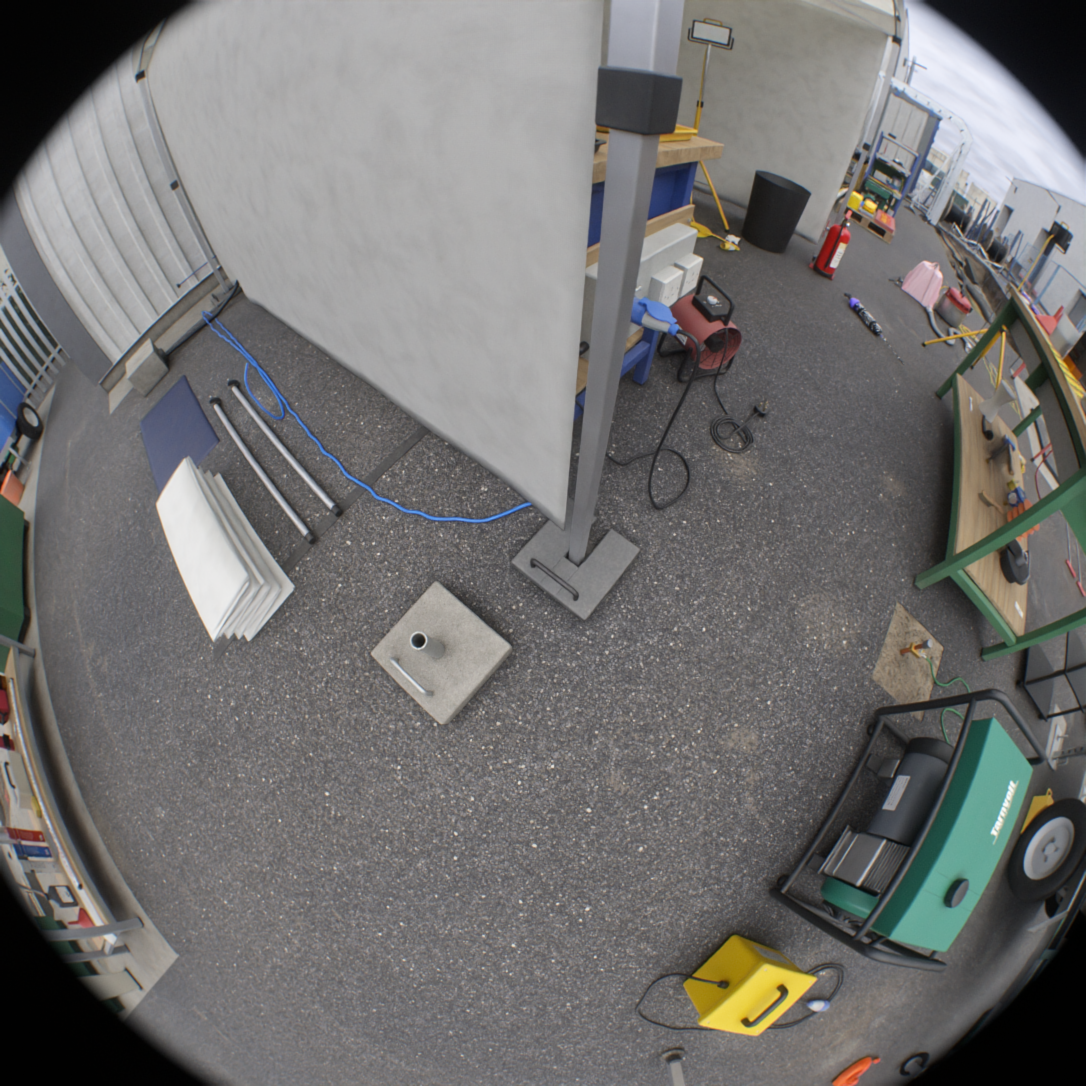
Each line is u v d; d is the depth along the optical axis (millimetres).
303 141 412
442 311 656
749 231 1923
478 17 146
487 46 184
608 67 150
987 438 1099
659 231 716
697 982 561
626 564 1067
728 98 1406
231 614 883
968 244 4851
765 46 855
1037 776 655
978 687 904
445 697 895
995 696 458
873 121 912
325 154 428
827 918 620
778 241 1864
